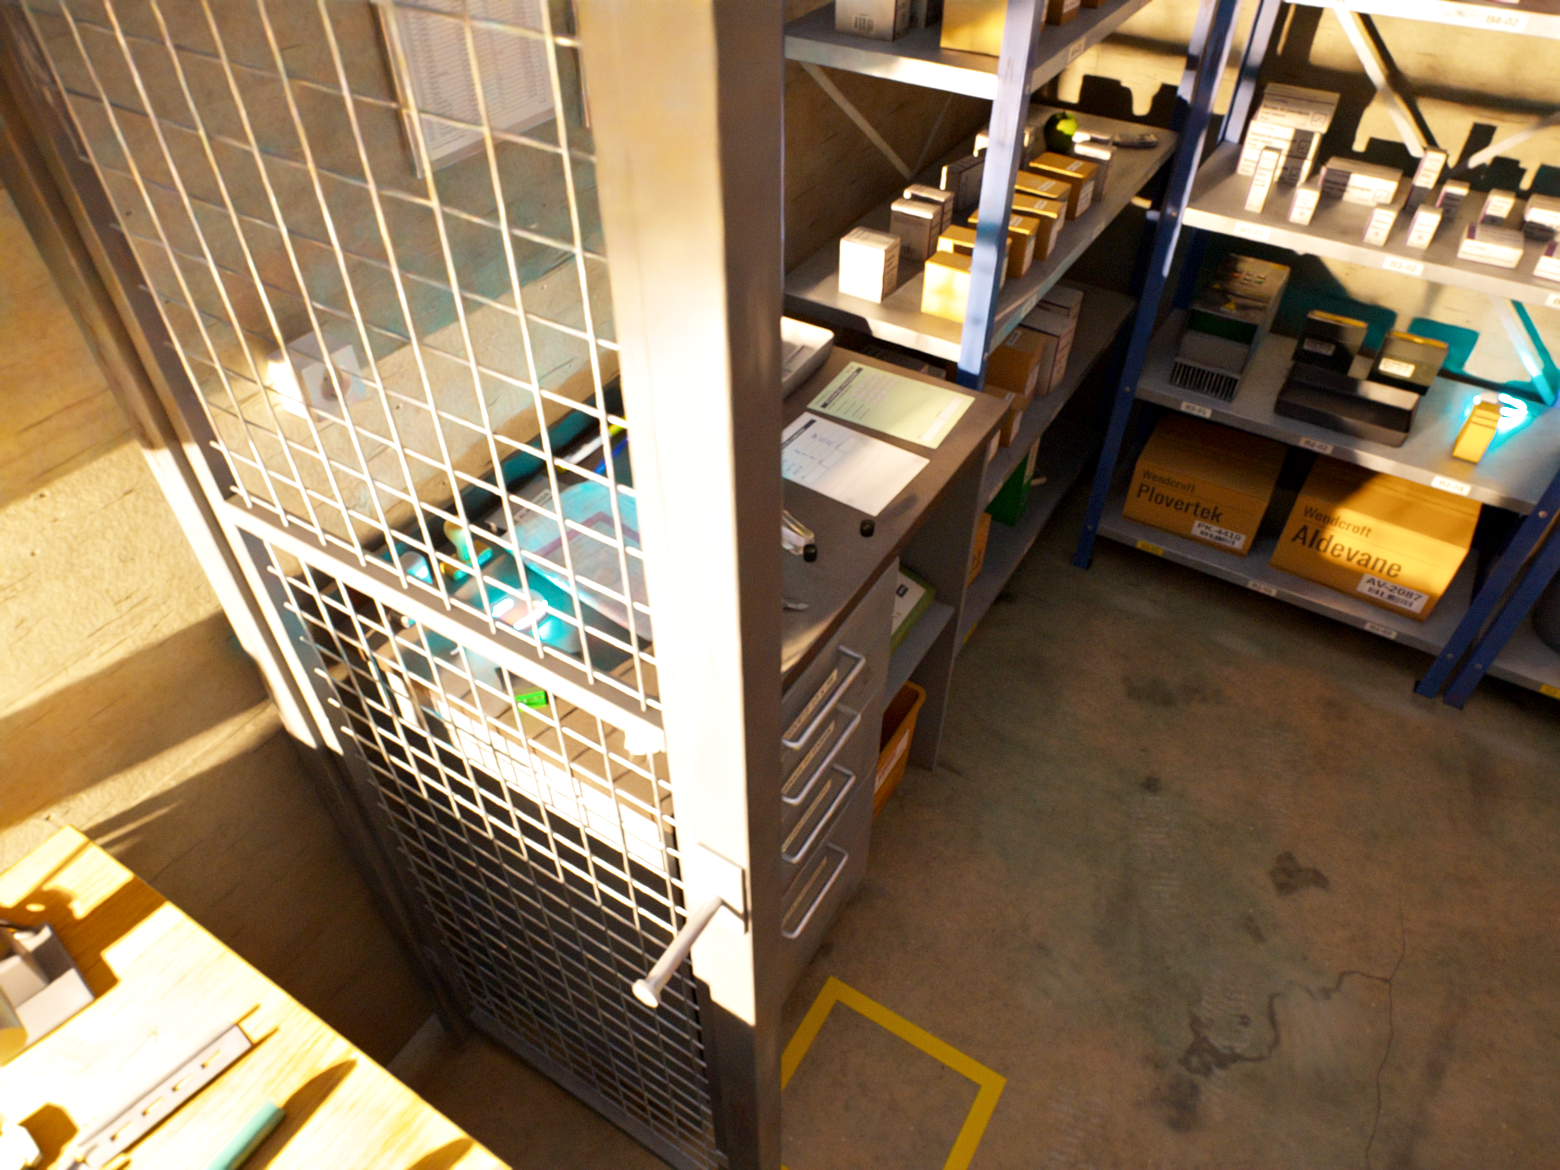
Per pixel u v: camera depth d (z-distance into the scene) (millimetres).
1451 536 2176
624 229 481
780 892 875
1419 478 2060
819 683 1264
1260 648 2444
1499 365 2295
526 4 1165
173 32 873
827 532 1338
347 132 1046
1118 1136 1661
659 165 432
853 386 1590
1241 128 2218
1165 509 2479
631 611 694
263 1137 816
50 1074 861
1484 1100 1703
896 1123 1675
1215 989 1839
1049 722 2280
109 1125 830
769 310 493
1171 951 1891
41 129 718
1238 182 2087
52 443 911
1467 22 1609
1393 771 2186
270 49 949
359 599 1226
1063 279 2629
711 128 407
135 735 1092
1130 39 2307
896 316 1688
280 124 983
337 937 1507
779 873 852
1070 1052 1758
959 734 2256
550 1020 1751
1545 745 2236
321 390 1090
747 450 526
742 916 822
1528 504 1978
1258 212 1983
